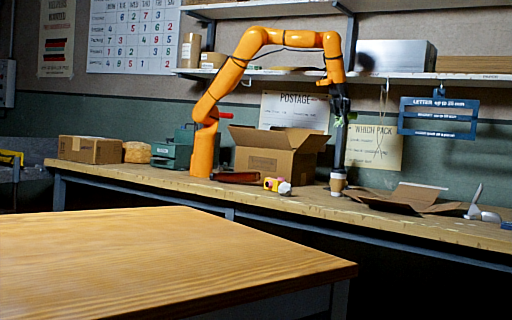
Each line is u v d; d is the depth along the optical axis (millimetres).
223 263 846
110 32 3255
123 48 3192
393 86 2274
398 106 2263
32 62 3730
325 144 2453
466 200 2112
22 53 3797
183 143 2466
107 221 1091
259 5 2340
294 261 900
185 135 2458
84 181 2254
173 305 647
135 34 3133
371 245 2338
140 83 3132
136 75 3150
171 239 981
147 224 1097
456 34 2126
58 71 3564
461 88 2118
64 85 3532
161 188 2002
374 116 2323
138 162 2453
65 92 3527
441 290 2171
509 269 1333
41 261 768
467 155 2108
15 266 733
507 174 2027
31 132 3746
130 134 3184
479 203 2085
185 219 1190
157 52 3035
